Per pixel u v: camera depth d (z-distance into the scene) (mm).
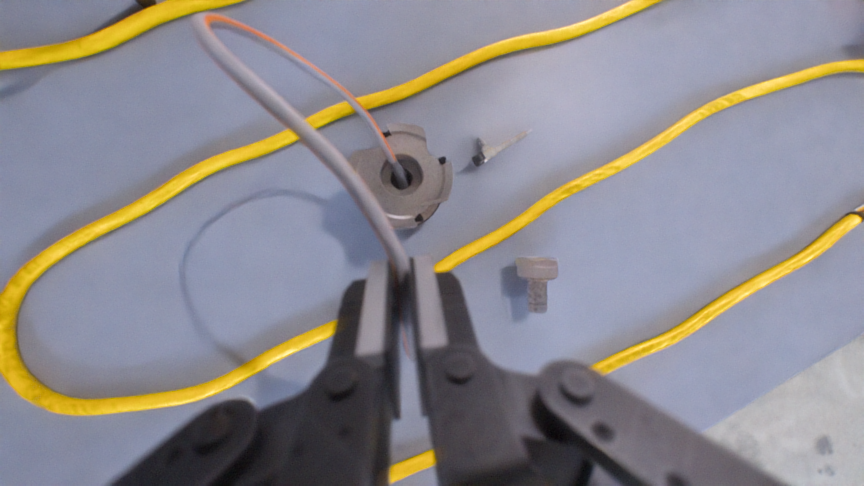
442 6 235
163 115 212
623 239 245
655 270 247
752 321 254
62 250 196
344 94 157
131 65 211
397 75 230
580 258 240
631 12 245
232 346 212
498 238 225
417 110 230
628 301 243
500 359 231
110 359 204
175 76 213
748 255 256
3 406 196
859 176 270
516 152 238
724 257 253
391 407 70
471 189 233
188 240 211
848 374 1116
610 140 246
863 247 268
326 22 225
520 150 238
